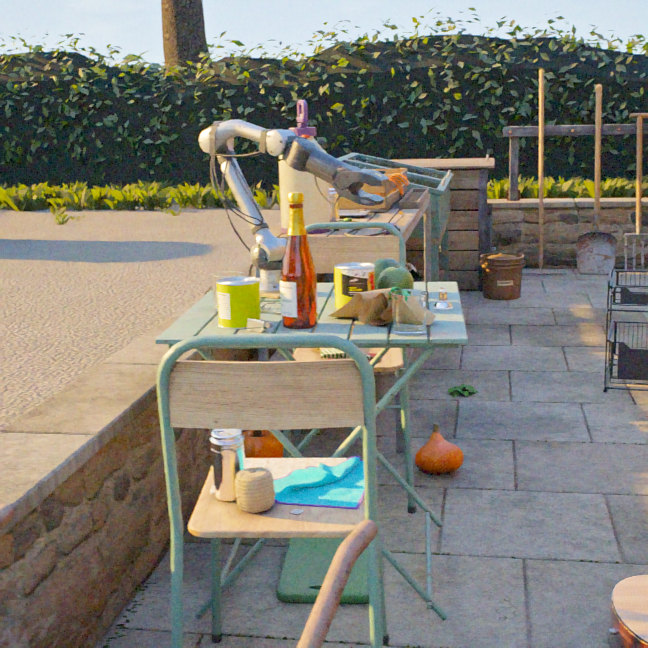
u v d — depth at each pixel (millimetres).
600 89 7027
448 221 6429
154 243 9318
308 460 2158
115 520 2443
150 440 2696
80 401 2517
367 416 1711
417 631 2323
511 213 7279
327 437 3701
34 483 1966
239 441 1921
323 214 3468
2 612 1890
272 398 1697
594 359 4714
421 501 2865
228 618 2405
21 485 1957
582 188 11642
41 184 13417
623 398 4090
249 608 2450
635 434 3647
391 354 3071
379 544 2202
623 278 6821
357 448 3574
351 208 4100
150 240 9542
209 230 10211
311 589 2479
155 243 9316
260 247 2639
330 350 3025
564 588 2510
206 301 2614
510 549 2735
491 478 3257
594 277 6889
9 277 7584
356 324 2292
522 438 3637
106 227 10716
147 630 2371
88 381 2702
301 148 2530
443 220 5399
